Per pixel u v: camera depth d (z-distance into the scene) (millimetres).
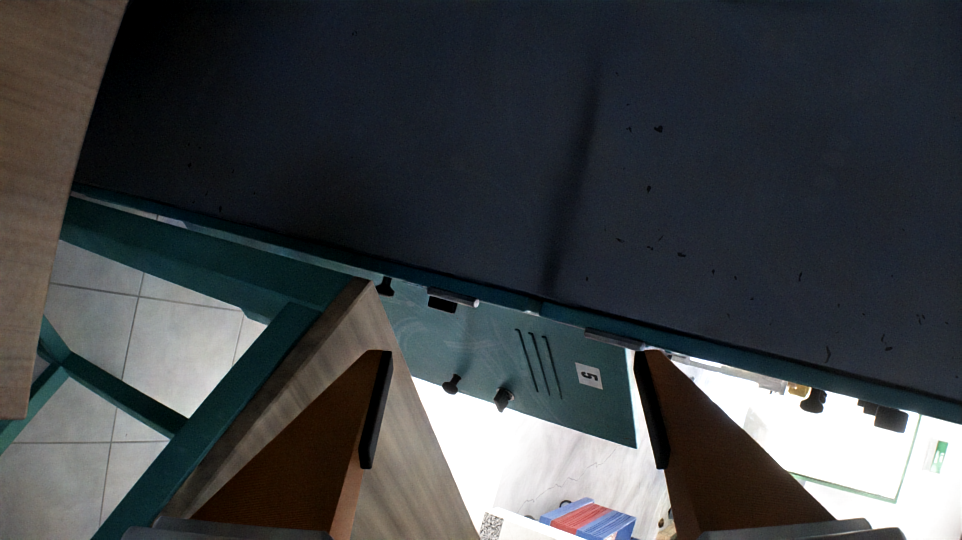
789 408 10467
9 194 253
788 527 98
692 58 582
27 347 273
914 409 469
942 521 5964
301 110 776
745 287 541
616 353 930
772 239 535
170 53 910
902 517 6179
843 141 516
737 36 565
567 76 634
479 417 2742
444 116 689
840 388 499
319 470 118
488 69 673
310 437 127
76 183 986
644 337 578
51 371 1078
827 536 76
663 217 579
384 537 528
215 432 391
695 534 104
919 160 485
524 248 633
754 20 559
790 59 542
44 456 1215
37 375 1180
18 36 240
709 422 127
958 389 451
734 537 98
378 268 706
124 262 578
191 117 866
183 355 1485
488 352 1093
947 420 456
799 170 531
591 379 1006
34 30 245
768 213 539
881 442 9698
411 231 689
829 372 506
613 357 940
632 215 592
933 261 472
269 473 117
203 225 833
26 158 257
